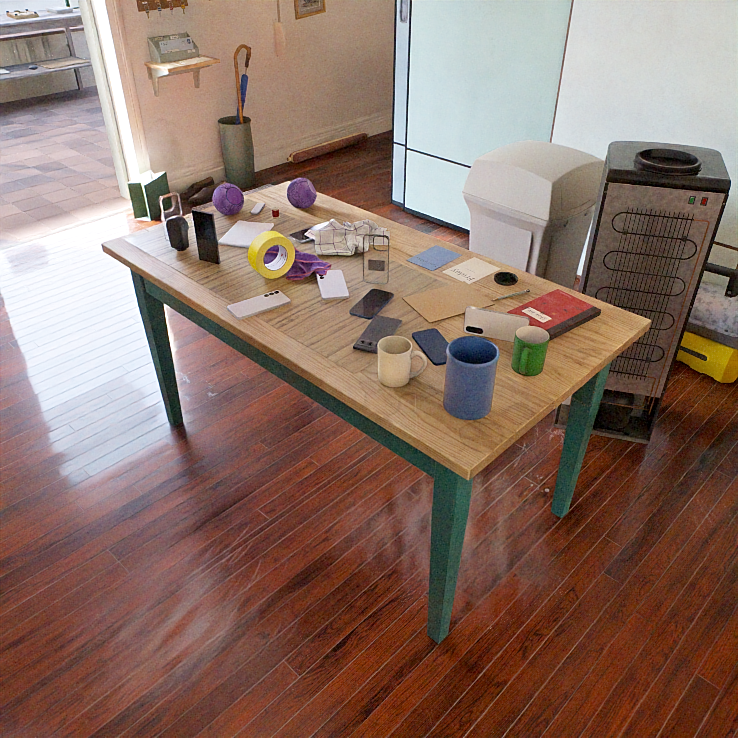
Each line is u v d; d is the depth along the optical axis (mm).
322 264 2028
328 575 2040
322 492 2319
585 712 1702
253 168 4634
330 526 2196
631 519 2220
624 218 2069
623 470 2406
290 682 1766
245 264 2067
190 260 2089
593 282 2214
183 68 3946
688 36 2726
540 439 2540
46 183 4723
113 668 1797
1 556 2097
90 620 1915
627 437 2519
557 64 3191
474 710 1706
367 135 5501
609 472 2398
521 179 2753
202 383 2826
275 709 1708
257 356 1889
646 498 2296
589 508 2259
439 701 1725
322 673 1786
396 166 4229
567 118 3235
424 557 2094
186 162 4502
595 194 2894
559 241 2891
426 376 1598
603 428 2558
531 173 2719
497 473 2393
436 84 3721
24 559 2088
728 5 2586
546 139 3394
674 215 2022
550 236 2817
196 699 1729
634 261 2136
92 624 1904
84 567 2064
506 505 2270
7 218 4226
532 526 2195
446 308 1844
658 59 2841
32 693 1742
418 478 2373
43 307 3335
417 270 2038
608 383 2411
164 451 2487
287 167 4990
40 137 5585
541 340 1603
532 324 1753
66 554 2104
